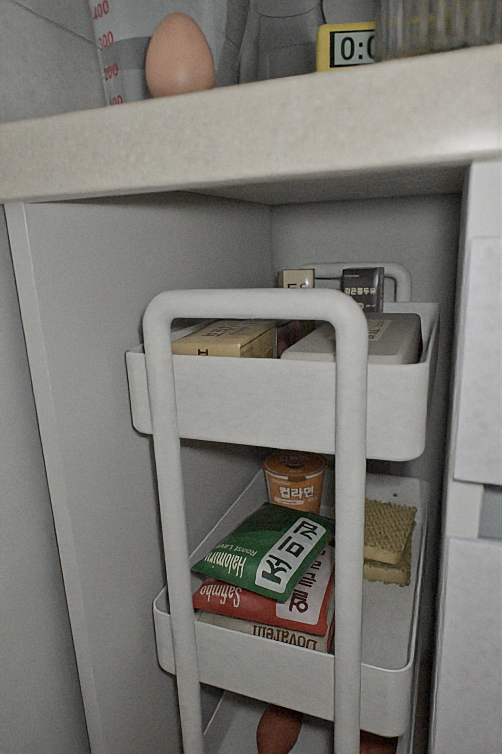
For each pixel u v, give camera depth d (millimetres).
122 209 465
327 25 373
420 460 860
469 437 271
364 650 539
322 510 821
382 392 366
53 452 411
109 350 460
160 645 517
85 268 423
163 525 444
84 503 440
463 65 224
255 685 483
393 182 569
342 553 387
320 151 255
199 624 488
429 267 777
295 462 753
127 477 498
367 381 359
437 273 775
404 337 450
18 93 386
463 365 263
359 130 246
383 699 435
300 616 475
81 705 500
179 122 276
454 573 294
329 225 813
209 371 412
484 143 229
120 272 468
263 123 261
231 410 414
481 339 256
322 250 827
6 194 330
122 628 505
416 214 764
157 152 285
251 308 361
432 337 449
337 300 339
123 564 500
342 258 819
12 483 403
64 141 304
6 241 384
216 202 646
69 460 419
